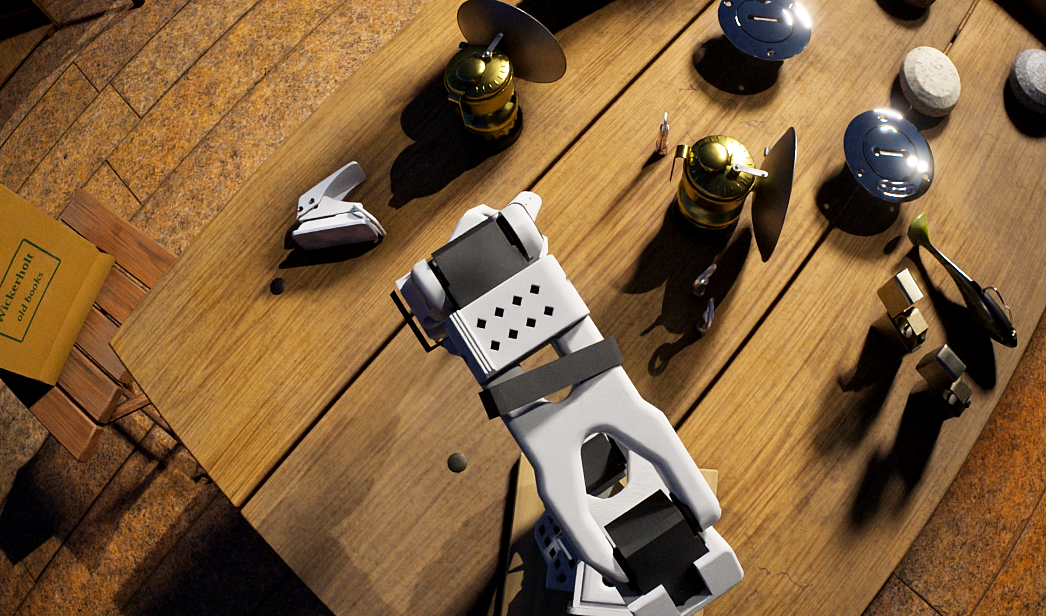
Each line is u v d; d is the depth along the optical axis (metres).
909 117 0.583
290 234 0.608
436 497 0.533
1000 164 0.560
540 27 0.524
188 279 0.607
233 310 0.594
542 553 0.488
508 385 0.274
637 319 0.556
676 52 0.622
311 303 0.588
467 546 0.520
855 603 0.475
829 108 0.592
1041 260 0.531
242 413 0.567
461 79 0.522
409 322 0.328
